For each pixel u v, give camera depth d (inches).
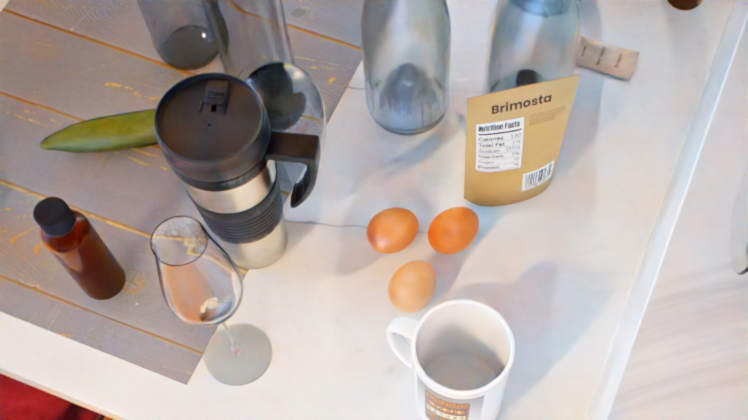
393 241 31.43
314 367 31.09
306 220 33.24
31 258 32.60
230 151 25.63
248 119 26.04
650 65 35.88
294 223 33.19
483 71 35.76
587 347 31.38
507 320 31.75
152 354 31.22
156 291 32.12
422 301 30.68
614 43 36.28
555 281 32.32
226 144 25.72
